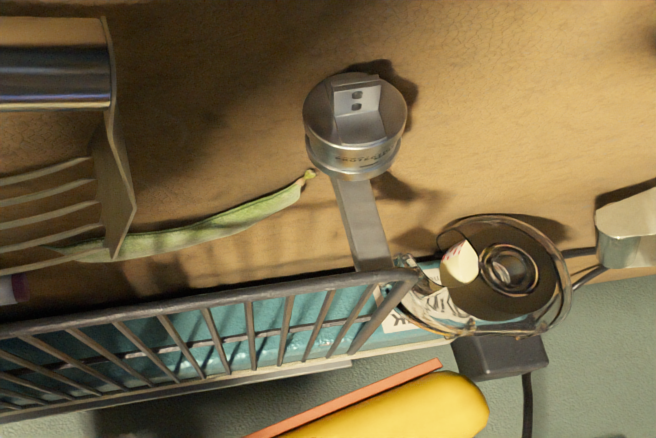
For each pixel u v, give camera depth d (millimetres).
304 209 370
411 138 305
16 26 159
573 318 740
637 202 406
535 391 712
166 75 226
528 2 220
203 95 241
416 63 244
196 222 362
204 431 681
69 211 255
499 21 228
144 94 234
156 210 337
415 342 507
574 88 284
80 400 481
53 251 369
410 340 494
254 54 222
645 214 403
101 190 246
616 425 706
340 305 480
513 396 709
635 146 362
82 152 267
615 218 407
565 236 525
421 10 214
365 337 425
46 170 260
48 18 164
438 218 427
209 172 304
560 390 714
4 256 364
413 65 245
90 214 328
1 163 265
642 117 326
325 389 701
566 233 517
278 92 248
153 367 460
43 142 255
